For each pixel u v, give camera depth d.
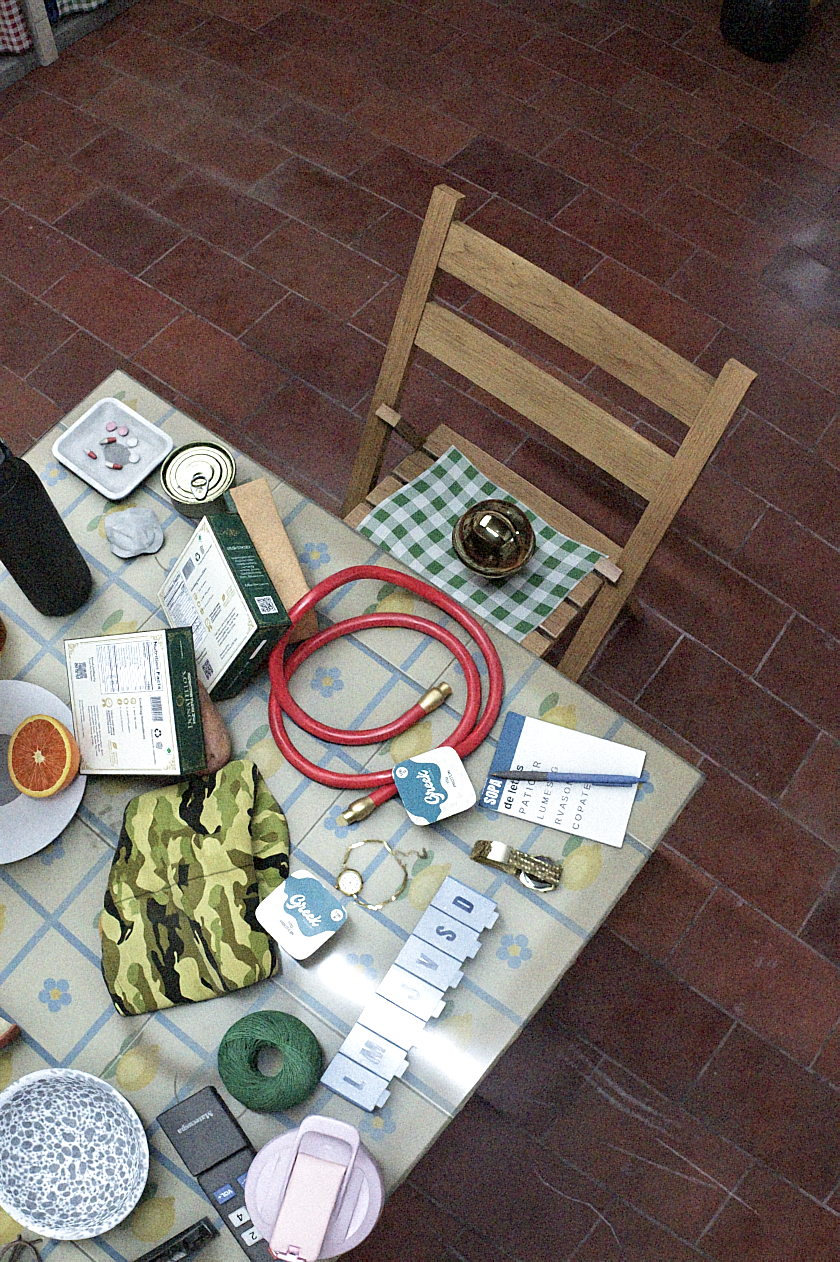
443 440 1.520
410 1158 0.854
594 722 1.020
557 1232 1.472
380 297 2.183
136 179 2.333
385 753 1.003
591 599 1.445
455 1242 1.464
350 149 2.378
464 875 0.958
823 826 1.743
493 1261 1.452
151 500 1.109
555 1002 1.621
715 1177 1.506
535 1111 1.550
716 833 1.737
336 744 1.006
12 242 2.250
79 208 2.293
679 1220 1.478
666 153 2.407
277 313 2.160
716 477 2.020
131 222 2.272
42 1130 0.845
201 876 0.900
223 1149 0.831
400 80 2.497
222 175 2.337
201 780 0.956
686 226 2.302
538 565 1.442
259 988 0.911
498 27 2.611
